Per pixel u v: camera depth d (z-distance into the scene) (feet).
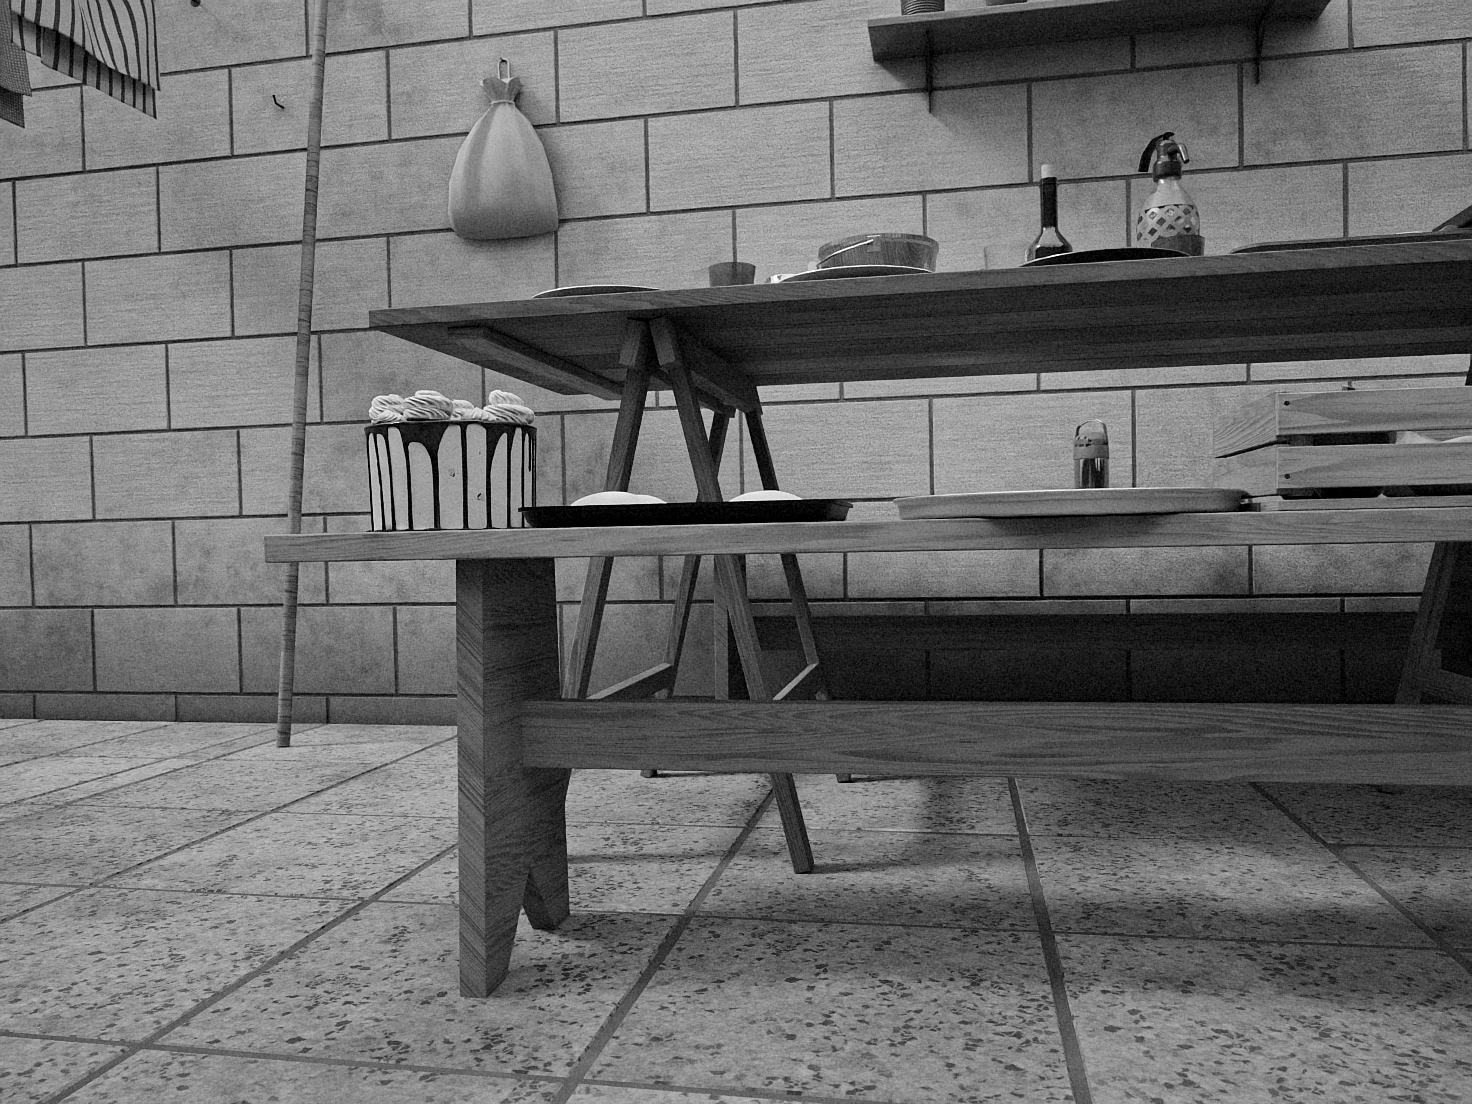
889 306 4.548
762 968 3.717
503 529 3.424
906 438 8.044
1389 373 7.419
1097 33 7.614
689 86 8.261
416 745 7.960
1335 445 3.110
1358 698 7.524
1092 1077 2.925
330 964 3.831
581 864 4.959
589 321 4.731
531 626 3.940
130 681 9.344
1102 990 3.477
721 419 6.545
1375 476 2.971
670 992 3.537
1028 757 3.516
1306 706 3.367
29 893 4.690
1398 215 7.373
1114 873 4.664
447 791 6.467
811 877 4.694
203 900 4.546
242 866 5.025
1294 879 4.515
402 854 5.170
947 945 3.885
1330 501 3.007
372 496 3.816
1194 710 3.415
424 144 8.680
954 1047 3.112
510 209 8.338
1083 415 7.805
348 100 8.788
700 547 3.303
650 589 8.448
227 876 4.876
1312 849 4.917
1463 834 5.122
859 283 4.356
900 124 7.975
